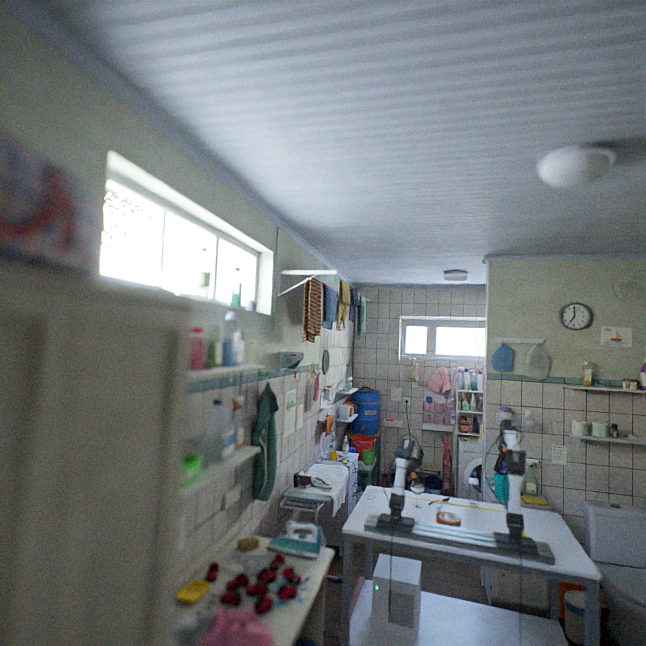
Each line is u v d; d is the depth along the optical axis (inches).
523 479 132.25
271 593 67.73
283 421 116.53
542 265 134.36
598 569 116.70
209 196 74.56
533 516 103.74
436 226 106.76
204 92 53.04
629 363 126.85
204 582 68.94
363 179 78.44
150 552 34.12
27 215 26.83
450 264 154.01
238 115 58.01
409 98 52.43
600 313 129.51
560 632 99.56
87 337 26.77
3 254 26.17
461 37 41.93
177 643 53.76
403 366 214.05
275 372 109.27
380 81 49.32
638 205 86.86
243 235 89.58
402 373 213.97
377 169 73.94
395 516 91.40
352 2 38.23
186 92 53.17
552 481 130.21
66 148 45.49
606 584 109.87
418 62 45.82
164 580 35.58
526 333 134.41
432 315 211.84
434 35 41.79
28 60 41.11
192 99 54.65
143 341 32.47
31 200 27.14
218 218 77.89
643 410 125.29
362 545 156.69
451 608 106.56
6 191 25.56
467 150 65.60
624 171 70.91
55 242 29.20
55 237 29.01
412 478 105.92
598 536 120.20
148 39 44.07
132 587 32.16
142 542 33.11
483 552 83.99
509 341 135.19
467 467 184.53
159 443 34.80
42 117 42.67
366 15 39.64
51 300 24.18
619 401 126.94
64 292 25.01
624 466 125.70
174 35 43.31
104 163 50.73
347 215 100.70
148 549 33.86
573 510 128.39
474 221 101.43
